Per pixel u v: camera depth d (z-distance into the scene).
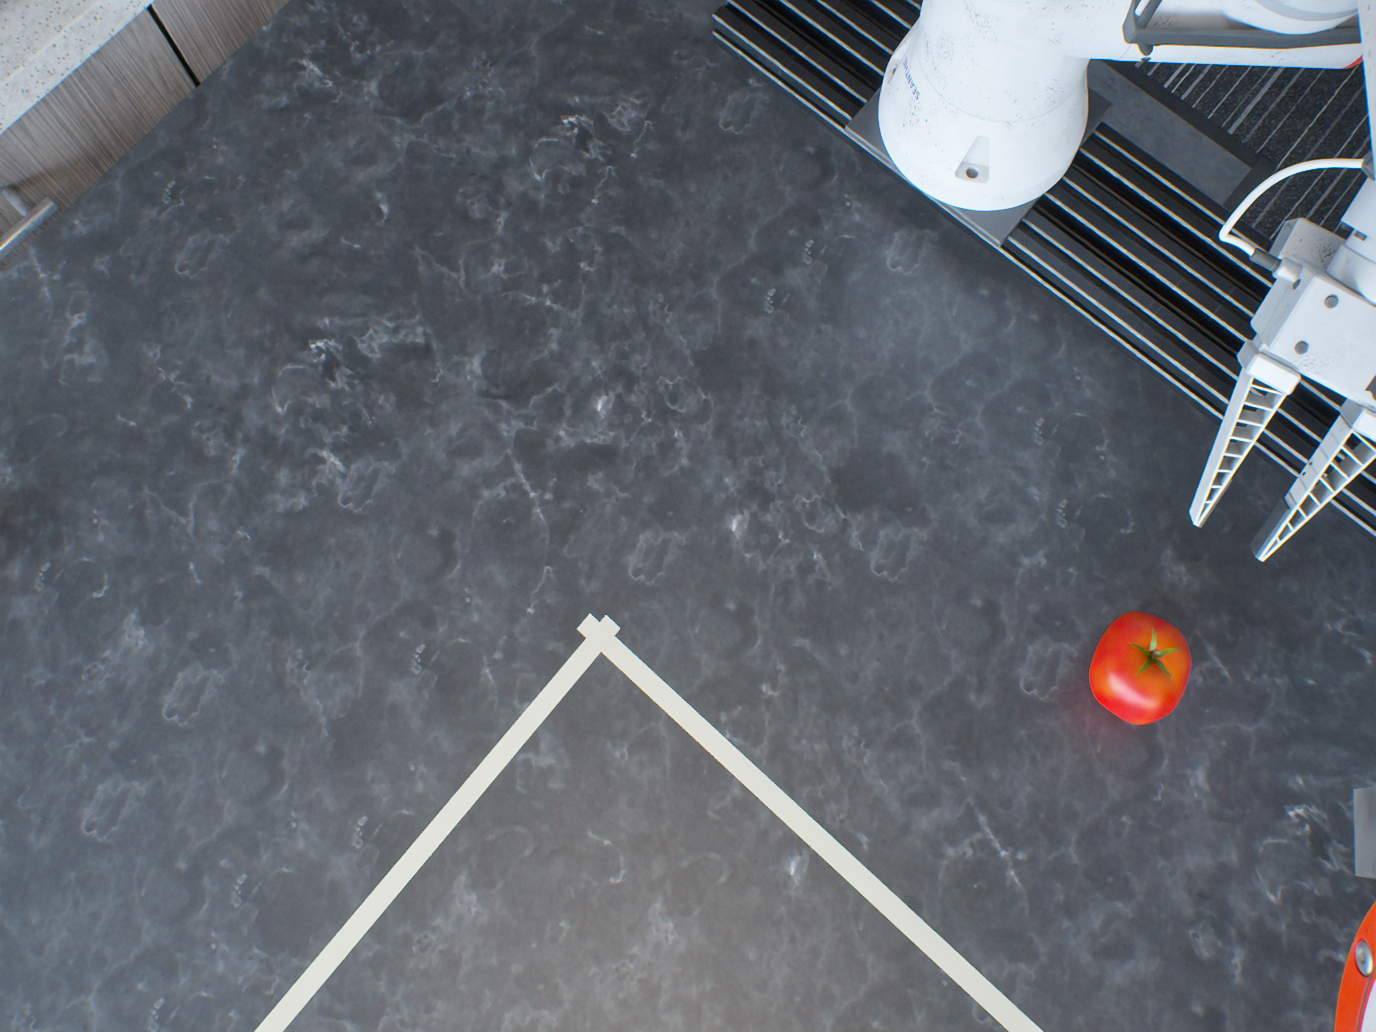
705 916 0.716
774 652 0.764
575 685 0.763
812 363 0.827
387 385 0.834
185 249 0.875
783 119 0.890
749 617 0.772
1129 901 0.709
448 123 0.900
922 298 0.839
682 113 0.895
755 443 0.810
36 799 0.753
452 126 0.899
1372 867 0.197
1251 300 0.795
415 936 0.719
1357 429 0.625
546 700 0.760
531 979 0.708
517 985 0.708
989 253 0.848
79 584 0.797
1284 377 0.626
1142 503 0.786
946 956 0.703
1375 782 0.725
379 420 0.826
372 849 0.736
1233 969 0.695
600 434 0.816
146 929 0.726
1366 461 0.634
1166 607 0.763
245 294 0.861
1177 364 0.784
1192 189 0.823
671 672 0.763
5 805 0.753
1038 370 0.818
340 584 0.790
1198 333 0.789
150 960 0.720
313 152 0.897
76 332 0.857
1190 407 0.806
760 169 0.877
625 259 0.858
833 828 0.729
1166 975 0.695
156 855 0.740
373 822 0.741
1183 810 0.724
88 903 0.732
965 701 0.750
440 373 0.835
